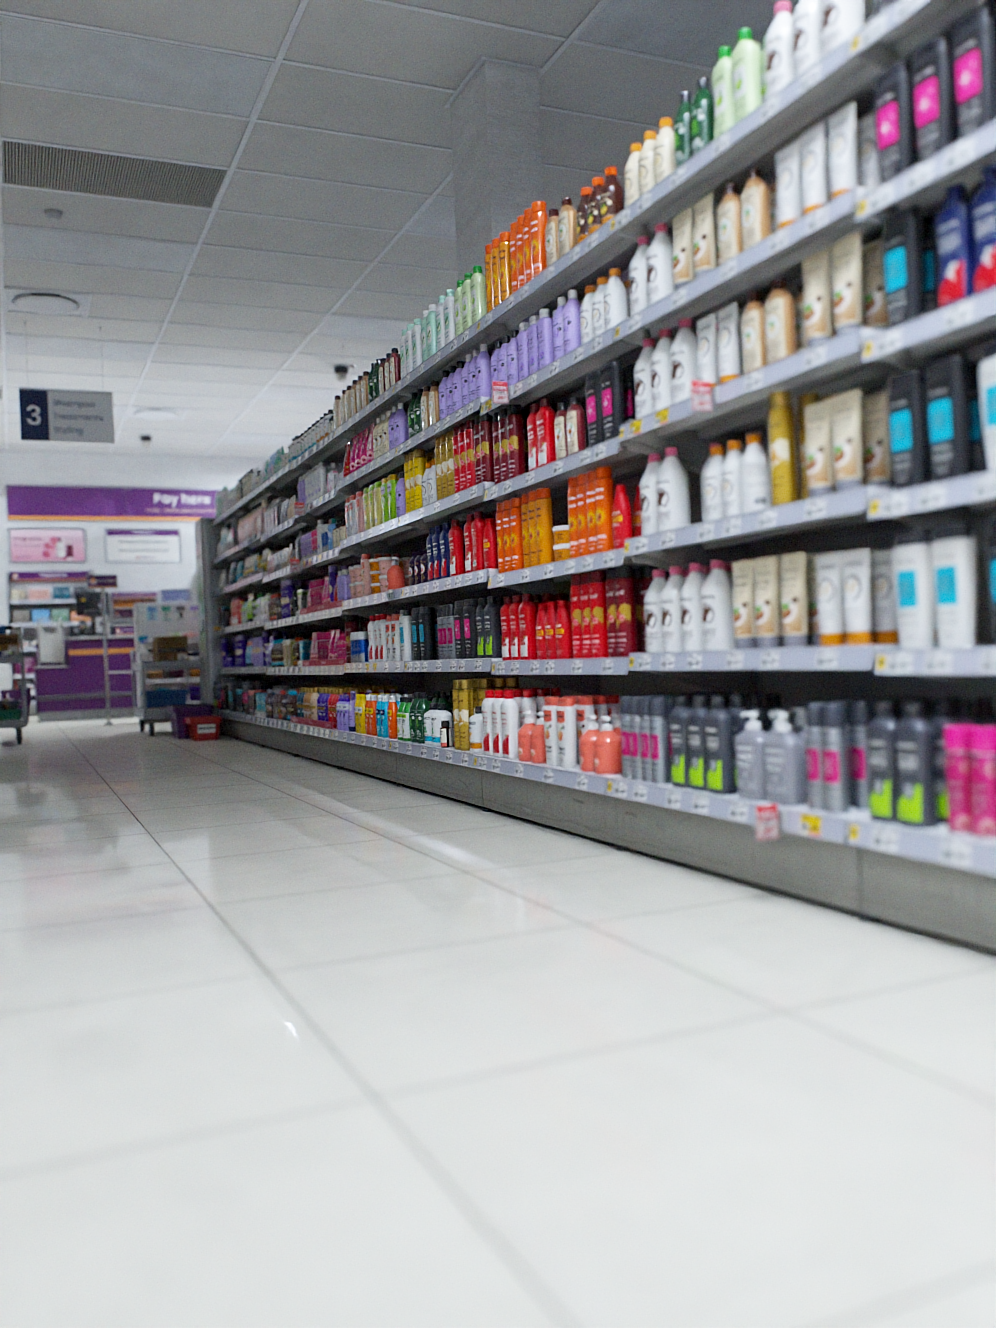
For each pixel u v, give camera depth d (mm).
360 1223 1023
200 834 3437
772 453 2332
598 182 3004
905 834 1892
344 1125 1240
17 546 13751
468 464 3875
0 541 13678
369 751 4844
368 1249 977
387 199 6736
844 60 2052
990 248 1806
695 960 1830
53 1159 1185
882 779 1970
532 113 5288
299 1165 1146
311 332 9374
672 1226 994
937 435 1922
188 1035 1566
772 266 2440
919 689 2489
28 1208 1079
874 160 2143
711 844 2472
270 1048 1499
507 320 3698
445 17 4842
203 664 8830
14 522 13745
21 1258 987
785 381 2417
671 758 2737
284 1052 1481
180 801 4305
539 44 5090
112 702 12038
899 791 1930
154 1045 1531
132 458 14318
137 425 12684
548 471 3249
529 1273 928
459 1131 1212
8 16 4673
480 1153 1156
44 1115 1304
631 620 2943
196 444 13920
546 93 5539
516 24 4919
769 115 2257
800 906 2170
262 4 4686
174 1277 945
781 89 2227
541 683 4274
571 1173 1103
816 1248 947
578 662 3133
